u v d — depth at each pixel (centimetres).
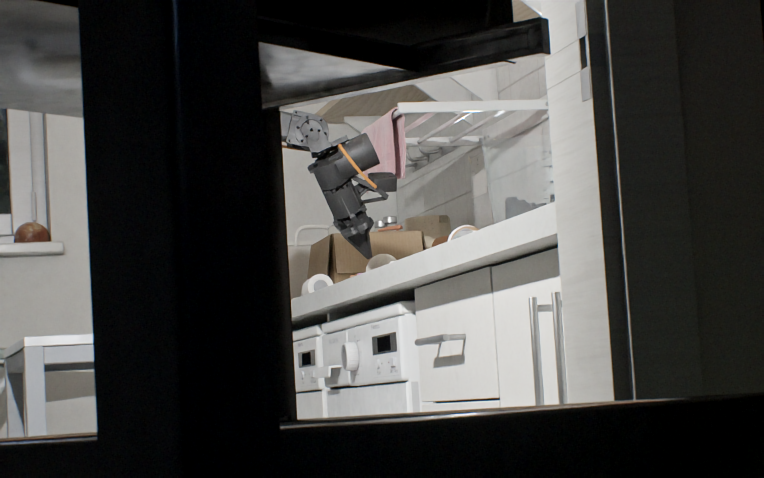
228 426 71.5
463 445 84.8
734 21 169.2
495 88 419.2
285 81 139.2
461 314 252.3
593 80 165.0
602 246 163.5
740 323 166.0
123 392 72.1
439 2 139.6
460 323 252.9
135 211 72.1
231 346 72.2
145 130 72.0
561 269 174.5
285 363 155.0
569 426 92.5
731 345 165.5
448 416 84.7
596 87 165.0
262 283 74.1
